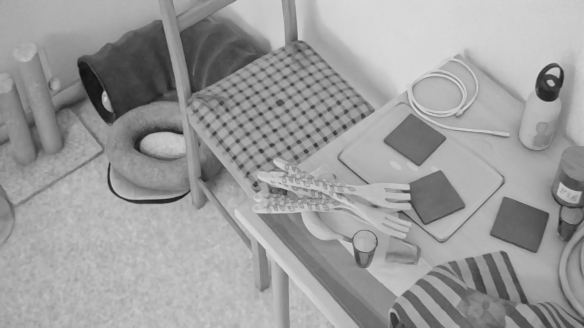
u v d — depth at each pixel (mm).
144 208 2751
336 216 1789
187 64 2886
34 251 2658
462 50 2099
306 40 2697
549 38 1838
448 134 1922
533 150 1891
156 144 2792
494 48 1999
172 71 2897
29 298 2557
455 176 1845
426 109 1961
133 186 2786
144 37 2878
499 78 2035
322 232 1732
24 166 2833
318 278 1701
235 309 2527
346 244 1748
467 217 1780
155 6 3042
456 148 1892
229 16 3060
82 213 2743
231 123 2300
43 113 2729
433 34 2162
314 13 2581
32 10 2697
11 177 2806
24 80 2628
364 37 2424
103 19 2916
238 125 2295
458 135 1919
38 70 2616
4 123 2877
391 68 2388
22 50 2579
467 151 1886
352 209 1744
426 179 1834
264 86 2377
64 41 2857
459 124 1939
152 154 2787
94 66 2791
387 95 2469
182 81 2335
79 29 2871
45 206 2761
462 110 1951
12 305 2543
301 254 1735
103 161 2870
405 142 1896
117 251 2654
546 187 1829
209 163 2719
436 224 1771
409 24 2224
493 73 2045
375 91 2511
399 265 1717
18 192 2769
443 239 1749
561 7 1766
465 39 2070
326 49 2624
